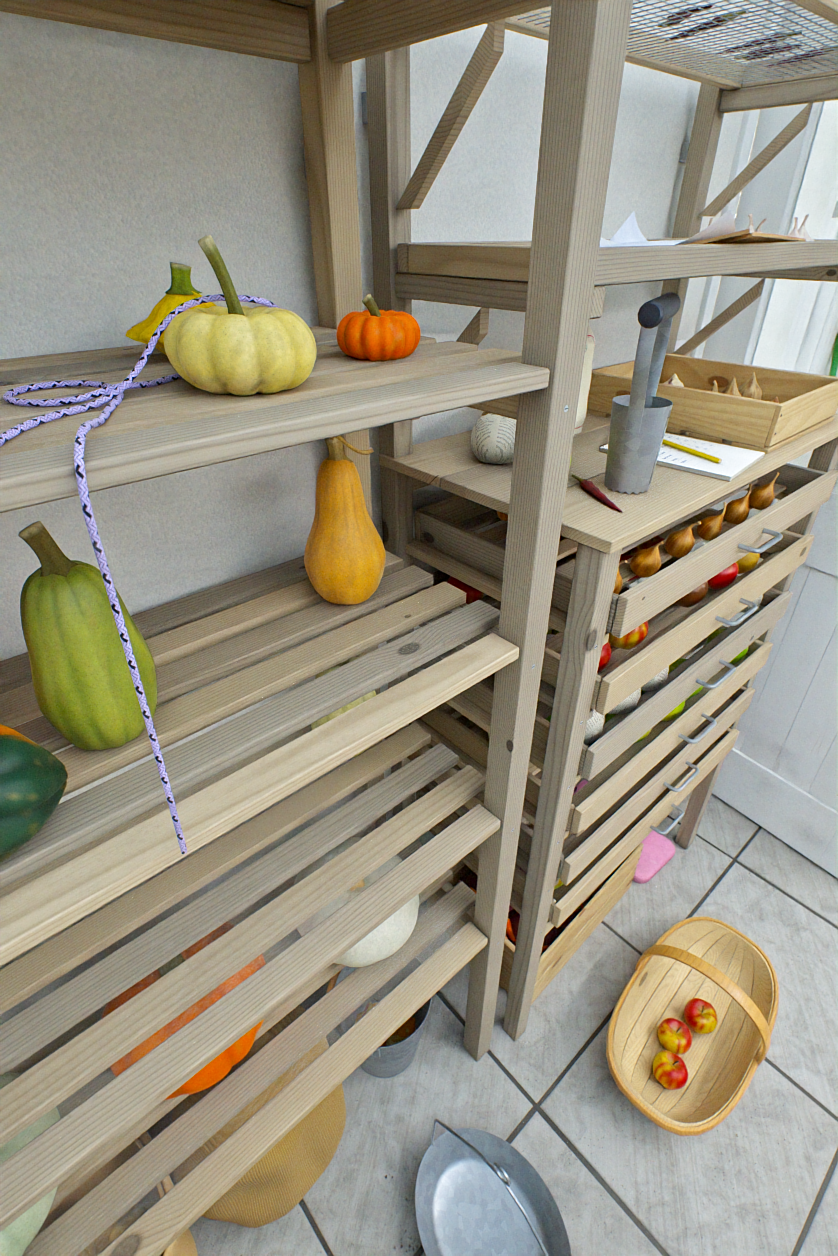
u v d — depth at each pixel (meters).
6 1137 0.607
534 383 0.566
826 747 1.657
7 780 0.457
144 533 0.800
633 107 1.067
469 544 0.961
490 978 1.188
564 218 0.514
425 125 0.828
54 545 0.510
